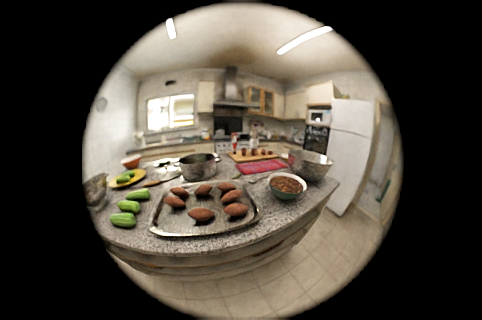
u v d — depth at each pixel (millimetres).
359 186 972
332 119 972
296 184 328
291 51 859
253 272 540
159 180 374
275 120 2816
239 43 846
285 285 357
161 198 270
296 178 372
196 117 2040
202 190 325
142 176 414
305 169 390
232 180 428
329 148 1127
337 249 504
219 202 314
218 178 475
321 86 1071
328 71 973
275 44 782
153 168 535
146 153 1377
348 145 843
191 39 564
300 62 1100
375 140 602
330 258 448
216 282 419
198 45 759
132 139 1330
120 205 147
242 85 2112
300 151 588
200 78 1694
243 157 736
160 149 1490
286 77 1909
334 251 502
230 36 662
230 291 345
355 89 673
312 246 691
